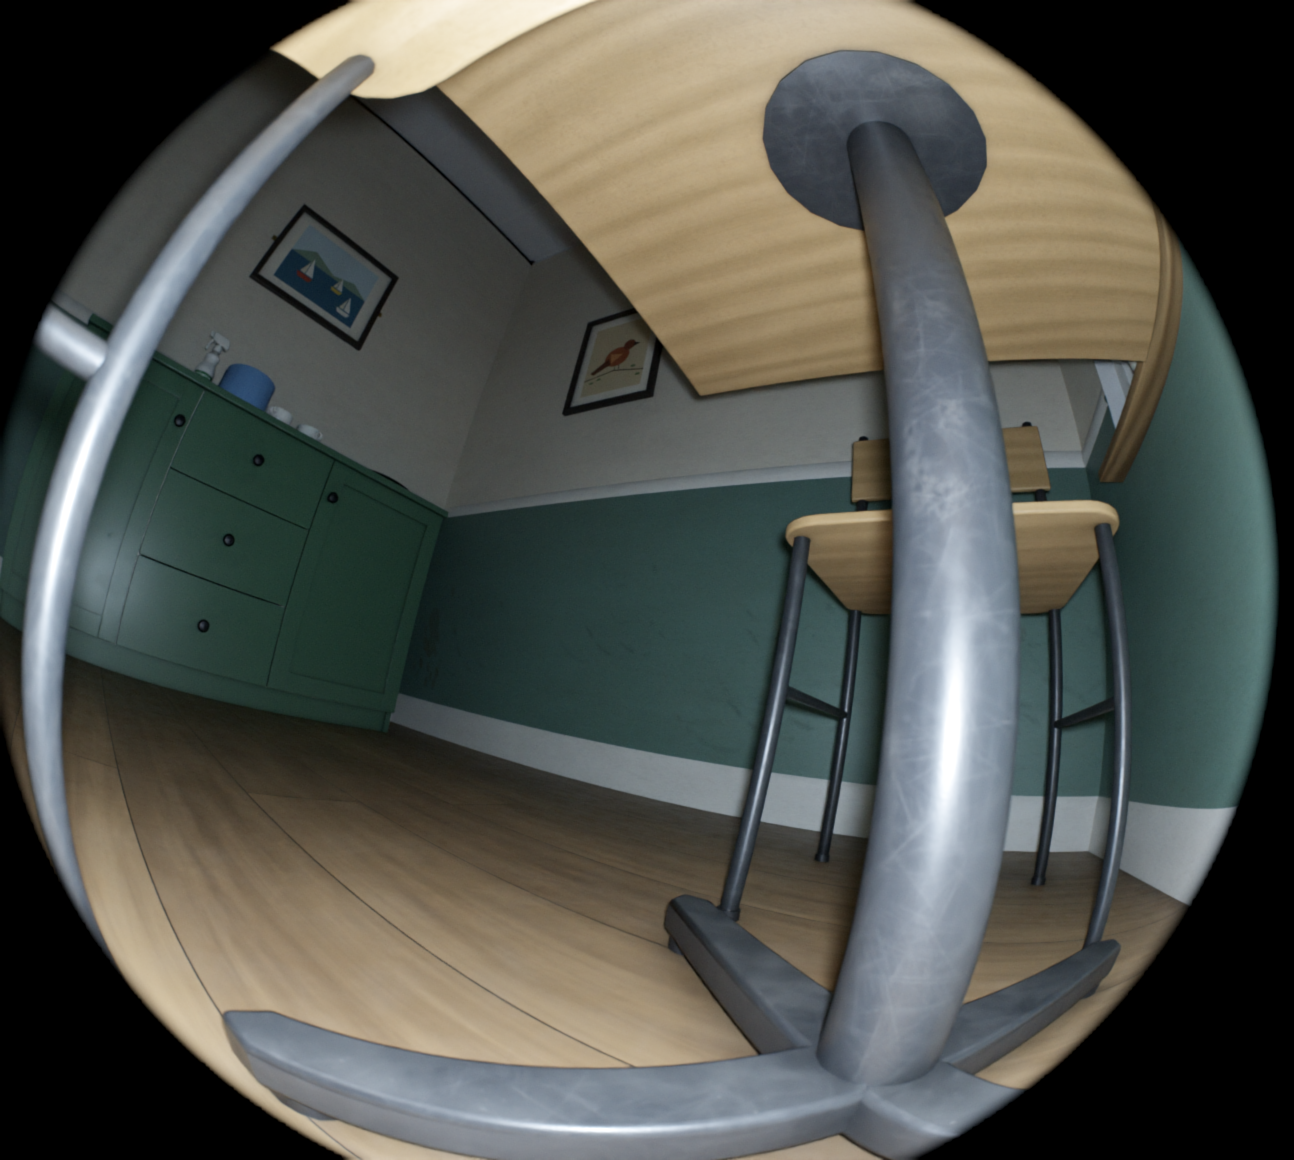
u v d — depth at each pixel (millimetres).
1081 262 358
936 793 175
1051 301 432
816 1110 125
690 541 1540
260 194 1326
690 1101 135
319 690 1371
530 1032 227
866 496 935
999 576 192
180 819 347
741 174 414
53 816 68
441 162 2014
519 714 1667
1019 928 400
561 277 2466
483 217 2353
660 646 1480
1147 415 554
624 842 780
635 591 1585
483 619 1898
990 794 167
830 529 564
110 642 858
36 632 76
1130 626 724
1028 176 296
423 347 2125
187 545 1040
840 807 1086
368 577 1536
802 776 1162
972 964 151
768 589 1365
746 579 1408
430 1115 102
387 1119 96
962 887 158
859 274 503
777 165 389
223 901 251
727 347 678
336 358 1766
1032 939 358
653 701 1435
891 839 184
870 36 220
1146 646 637
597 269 2318
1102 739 815
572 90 342
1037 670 949
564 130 389
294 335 1598
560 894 488
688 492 1601
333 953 252
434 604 2087
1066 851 775
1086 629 906
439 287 2167
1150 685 602
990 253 411
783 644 560
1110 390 767
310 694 1345
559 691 1613
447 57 139
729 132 369
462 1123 103
